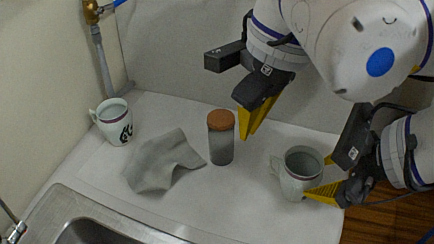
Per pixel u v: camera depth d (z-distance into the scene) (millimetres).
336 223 493
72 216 510
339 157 351
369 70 210
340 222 499
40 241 461
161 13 623
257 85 406
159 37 671
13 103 448
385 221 1413
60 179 579
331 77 215
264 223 506
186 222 512
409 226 1363
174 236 488
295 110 669
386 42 191
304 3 234
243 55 435
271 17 333
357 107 399
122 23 679
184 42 657
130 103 764
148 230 495
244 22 440
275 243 476
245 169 598
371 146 380
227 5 557
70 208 524
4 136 440
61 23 514
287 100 660
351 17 182
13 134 462
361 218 1449
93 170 599
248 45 391
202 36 629
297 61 362
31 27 441
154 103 759
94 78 670
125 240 504
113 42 701
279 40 335
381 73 213
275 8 322
